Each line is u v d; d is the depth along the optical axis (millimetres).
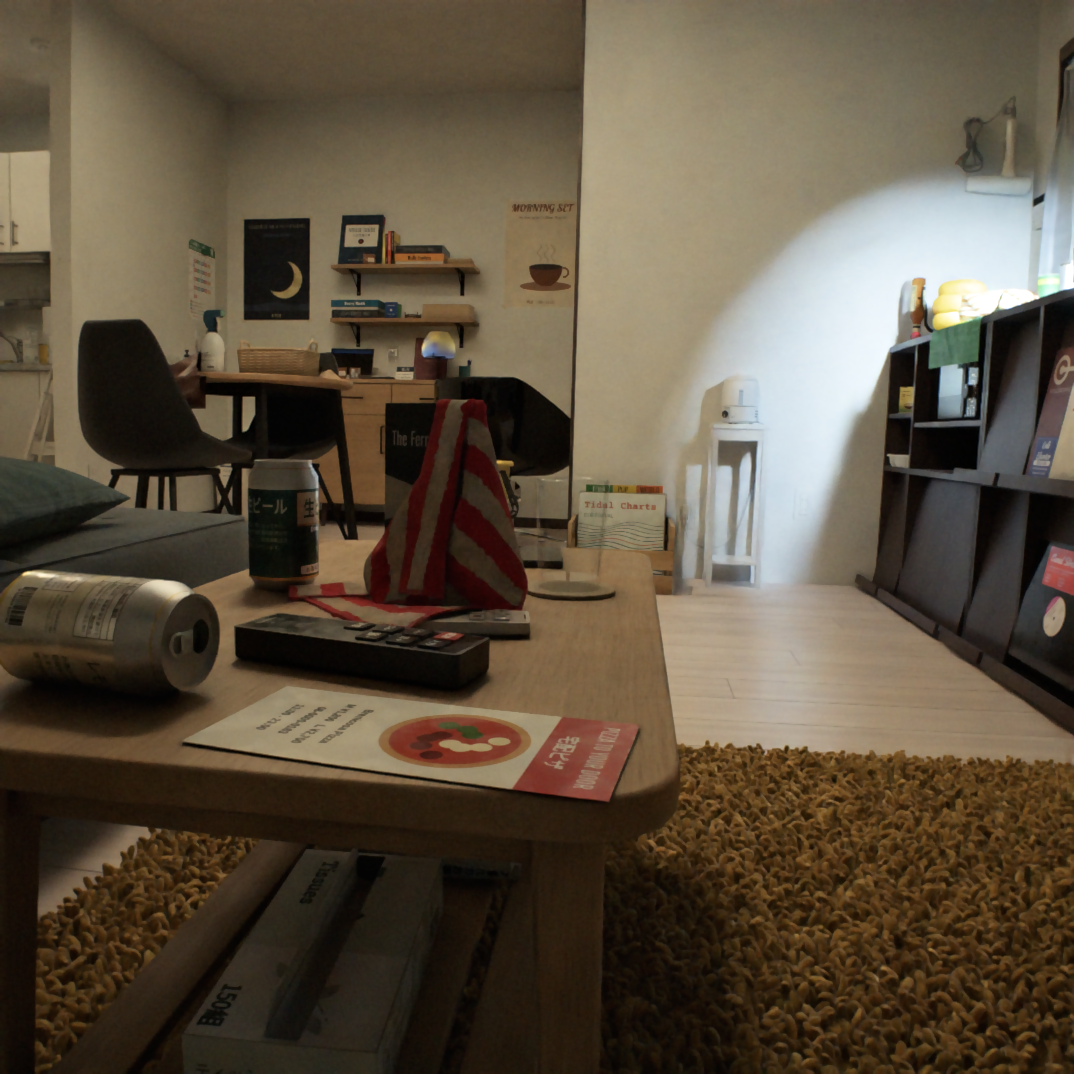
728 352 3170
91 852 1066
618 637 658
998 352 2196
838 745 1526
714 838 1114
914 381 2814
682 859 1044
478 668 536
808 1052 710
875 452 3149
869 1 2961
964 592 2336
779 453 3192
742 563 3096
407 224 4780
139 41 3907
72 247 3535
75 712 452
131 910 922
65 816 471
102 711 456
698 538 3265
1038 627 1876
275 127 4803
